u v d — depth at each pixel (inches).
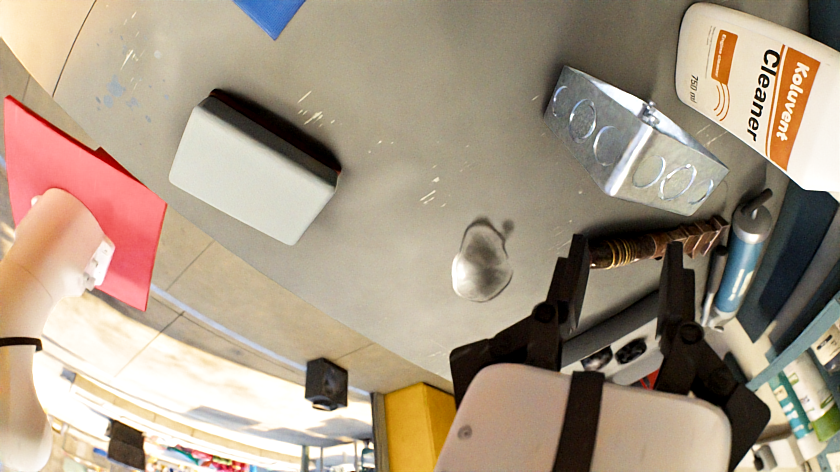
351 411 118.11
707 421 2.69
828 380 10.95
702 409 2.83
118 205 13.66
